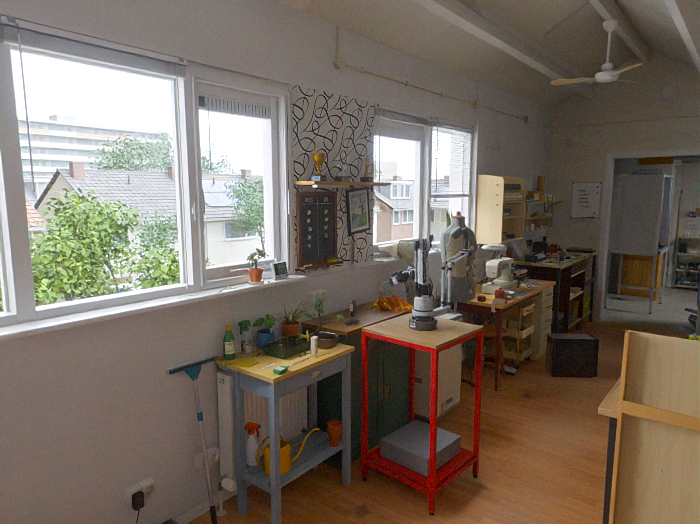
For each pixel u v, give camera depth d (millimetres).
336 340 2756
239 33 2554
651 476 1632
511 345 5011
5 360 1849
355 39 3272
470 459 2875
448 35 3749
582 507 2667
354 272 3446
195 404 2515
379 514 2599
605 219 6168
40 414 1958
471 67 4392
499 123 5143
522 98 5569
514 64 4692
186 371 2408
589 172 6231
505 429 3519
